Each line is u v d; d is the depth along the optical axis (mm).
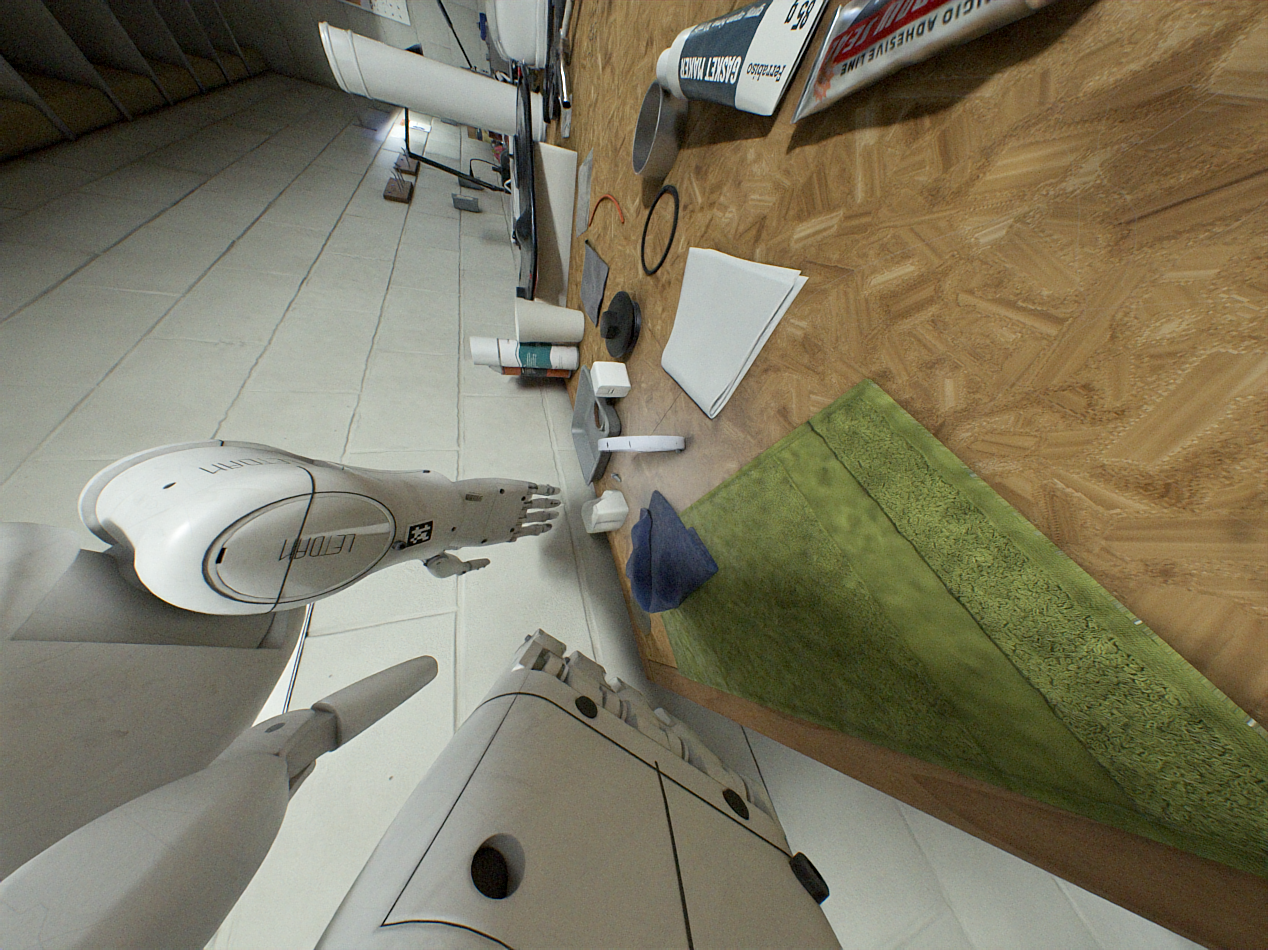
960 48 106
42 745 74
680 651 346
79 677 84
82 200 878
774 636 210
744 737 483
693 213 251
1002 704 110
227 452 140
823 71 133
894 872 428
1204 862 81
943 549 121
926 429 125
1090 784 94
